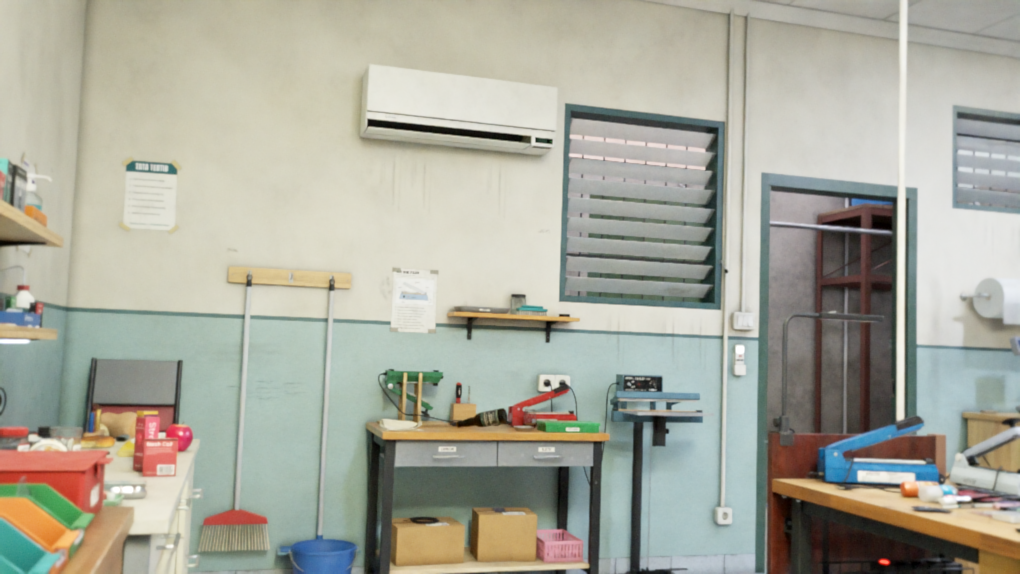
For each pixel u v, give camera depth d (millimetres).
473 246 4410
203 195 4067
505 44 4513
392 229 4301
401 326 4287
